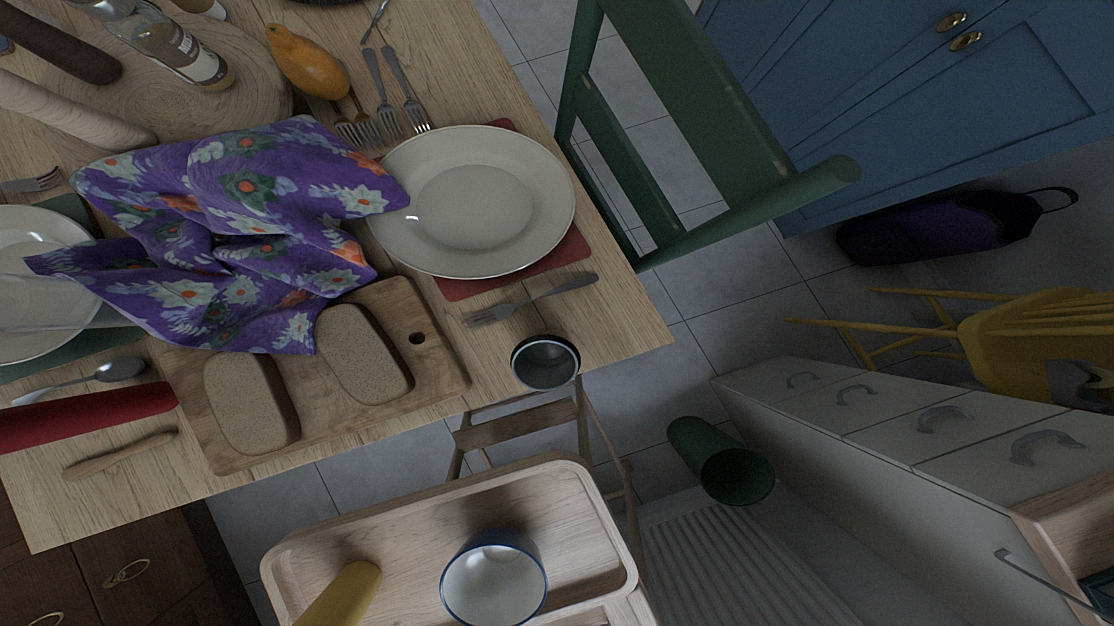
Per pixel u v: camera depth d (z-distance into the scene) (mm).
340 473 1039
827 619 533
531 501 320
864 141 730
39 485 312
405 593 312
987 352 627
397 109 347
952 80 561
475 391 321
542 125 346
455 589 279
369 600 287
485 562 306
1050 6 441
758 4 783
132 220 307
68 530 308
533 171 317
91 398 263
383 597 312
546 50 1172
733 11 848
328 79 309
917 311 1078
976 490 392
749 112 204
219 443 299
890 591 595
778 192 205
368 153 343
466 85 350
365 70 351
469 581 292
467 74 351
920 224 865
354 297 311
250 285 324
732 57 920
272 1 358
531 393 960
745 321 1085
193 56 273
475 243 323
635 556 575
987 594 448
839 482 649
